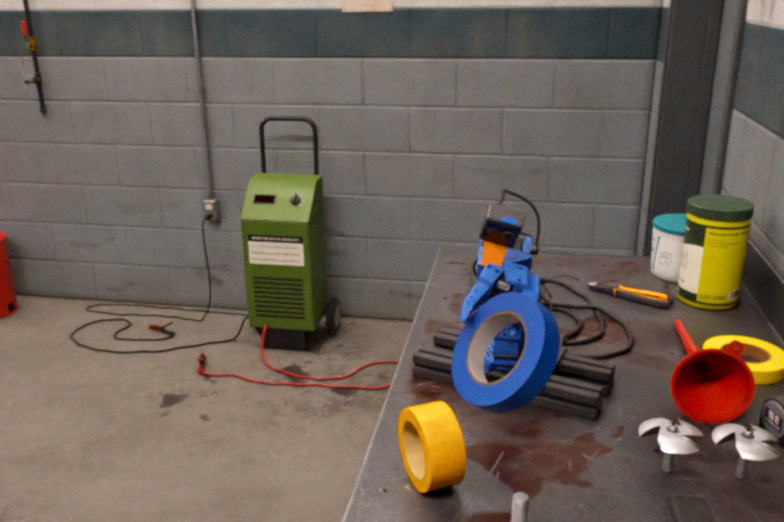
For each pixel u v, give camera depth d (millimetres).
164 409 2897
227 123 3466
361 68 3273
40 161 3705
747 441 998
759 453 980
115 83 3498
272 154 3477
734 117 1855
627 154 3192
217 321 3651
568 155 3237
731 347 1134
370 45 3232
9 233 3877
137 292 3857
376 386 3044
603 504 984
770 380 1270
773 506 976
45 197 3768
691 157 2850
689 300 1572
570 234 3351
